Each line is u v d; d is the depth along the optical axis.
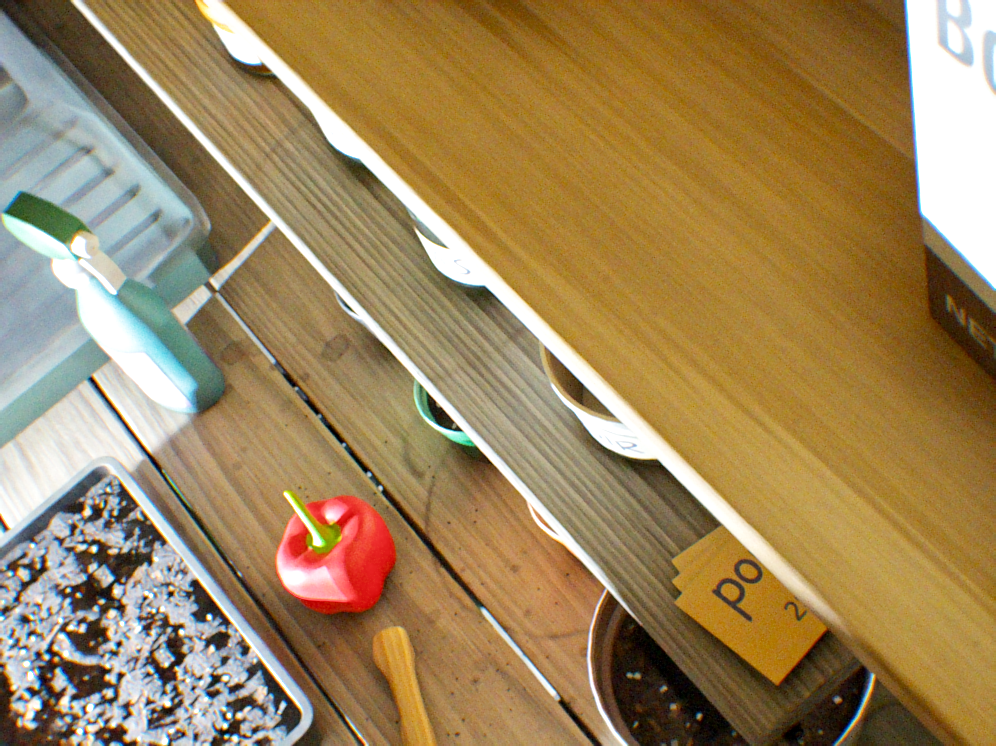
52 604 1.228
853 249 0.415
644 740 0.976
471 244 0.448
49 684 1.199
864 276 0.411
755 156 0.437
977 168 0.319
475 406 0.822
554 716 1.134
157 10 1.020
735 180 0.435
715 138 0.443
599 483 0.784
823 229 0.420
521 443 0.805
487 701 1.152
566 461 0.794
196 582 1.211
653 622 0.743
